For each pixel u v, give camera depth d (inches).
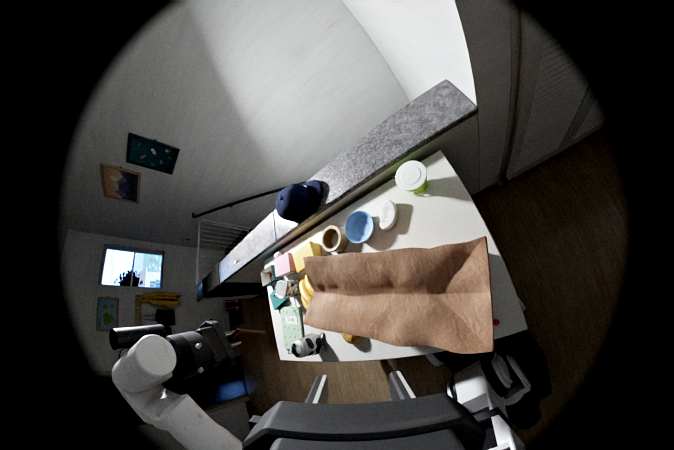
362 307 12.55
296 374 68.21
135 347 5.95
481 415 11.45
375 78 47.72
